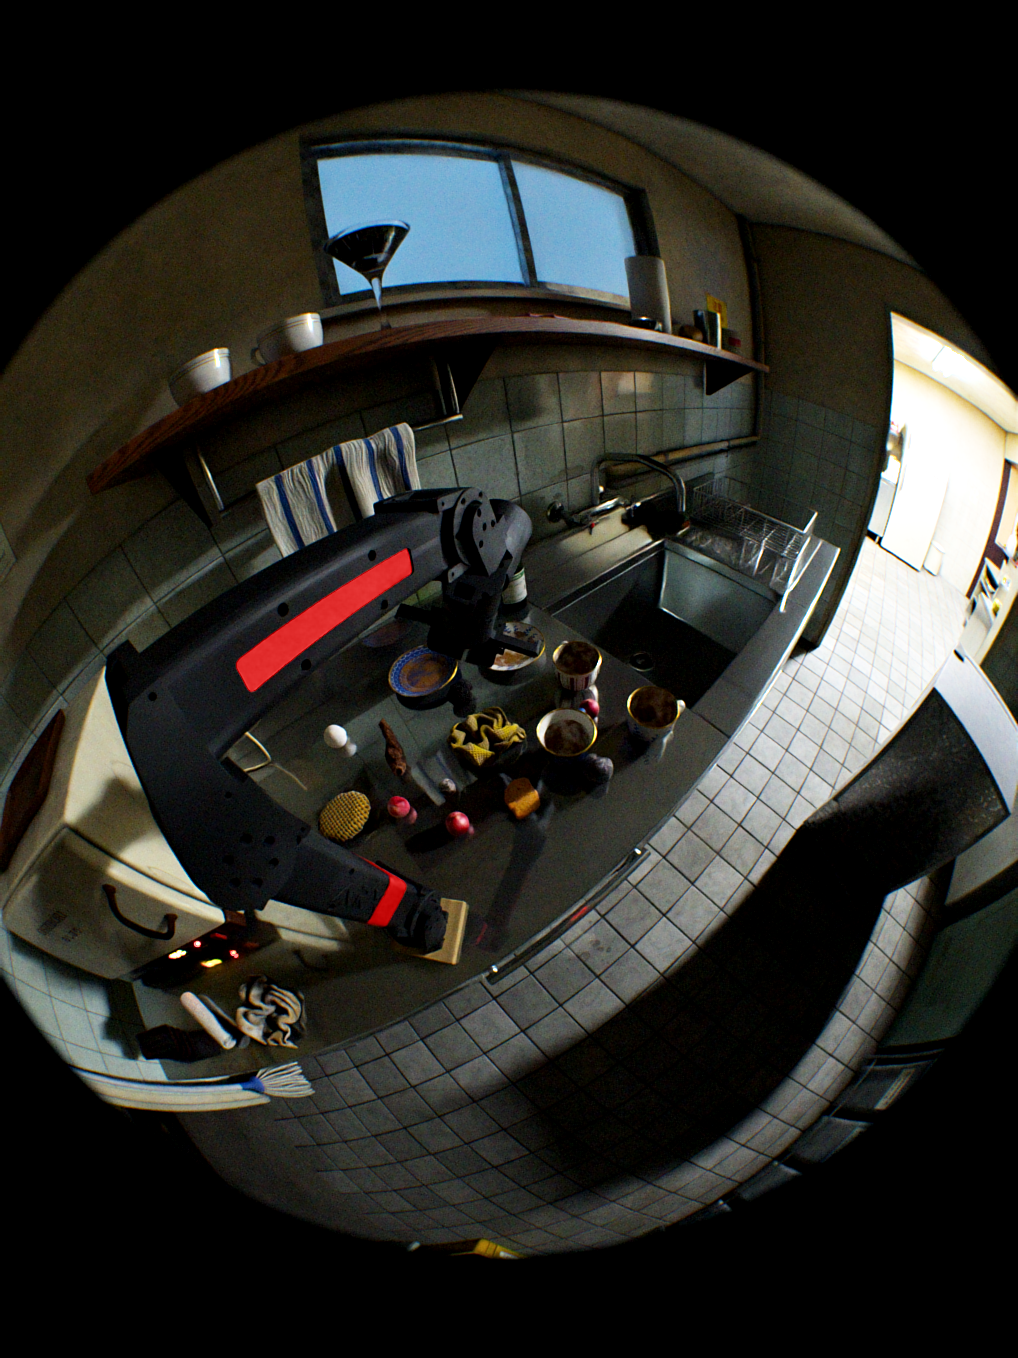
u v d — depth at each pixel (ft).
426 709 2.206
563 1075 2.101
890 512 6.860
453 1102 1.912
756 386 3.644
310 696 2.275
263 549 1.667
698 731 1.806
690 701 2.936
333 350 0.810
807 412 3.291
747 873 3.304
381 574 0.626
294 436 1.434
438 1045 2.485
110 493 0.893
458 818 1.586
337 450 1.301
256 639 0.421
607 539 3.311
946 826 1.224
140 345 0.538
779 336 2.721
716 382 2.834
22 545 0.528
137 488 1.002
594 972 2.955
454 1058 2.360
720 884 3.317
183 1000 0.818
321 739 2.150
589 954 3.112
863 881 2.486
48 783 0.595
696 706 1.918
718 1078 1.582
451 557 0.826
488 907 1.372
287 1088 1.556
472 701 2.198
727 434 3.791
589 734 1.728
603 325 1.264
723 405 3.391
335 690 2.384
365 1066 2.222
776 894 2.999
